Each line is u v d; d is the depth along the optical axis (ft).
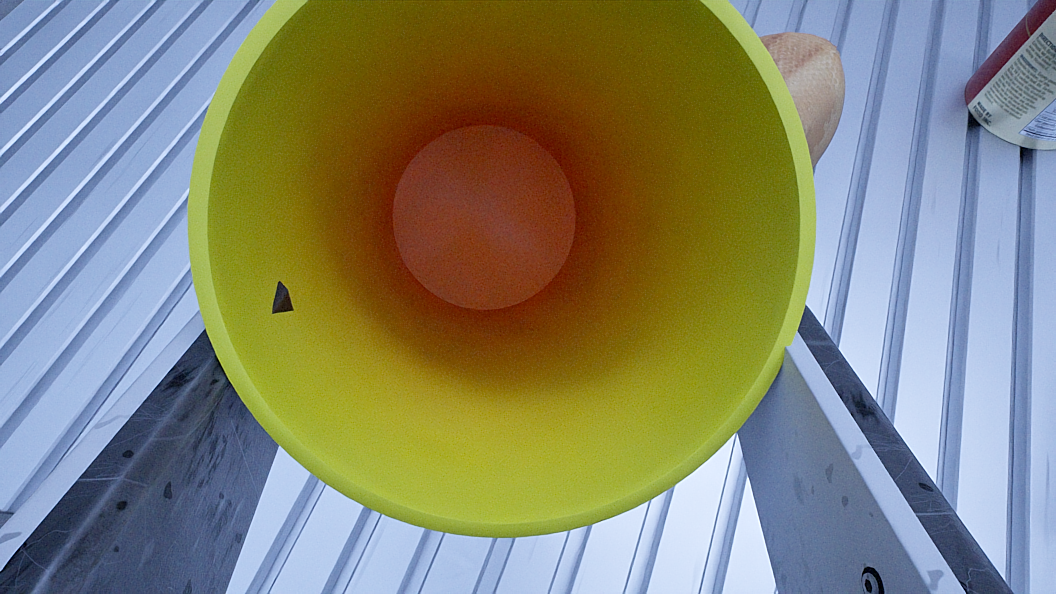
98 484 0.194
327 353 0.336
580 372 0.422
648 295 0.419
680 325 0.359
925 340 1.162
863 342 1.161
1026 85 1.286
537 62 0.397
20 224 1.282
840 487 0.220
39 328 1.174
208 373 0.245
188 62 1.497
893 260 1.242
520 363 0.482
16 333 1.181
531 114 0.543
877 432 0.225
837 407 0.237
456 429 0.358
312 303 0.349
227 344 0.247
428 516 0.268
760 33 1.544
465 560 0.987
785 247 0.273
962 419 1.094
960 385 1.127
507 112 0.562
